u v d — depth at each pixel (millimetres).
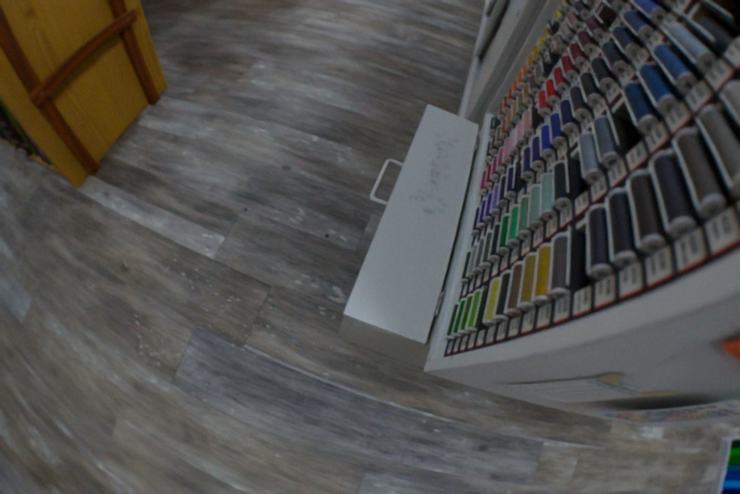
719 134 76
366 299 462
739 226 68
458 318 406
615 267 156
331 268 840
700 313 76
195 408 640
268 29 1294
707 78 85
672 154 122
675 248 111
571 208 237
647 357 130
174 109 996
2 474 326
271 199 895
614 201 164
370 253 492
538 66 395
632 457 706
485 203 486
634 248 143
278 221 871
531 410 754
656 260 124
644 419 261
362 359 758
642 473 678
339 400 709
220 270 788
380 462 659
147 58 848
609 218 168
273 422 663
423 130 620
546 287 229
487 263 388
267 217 871
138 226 796
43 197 763
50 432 487
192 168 901
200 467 580
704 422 278
